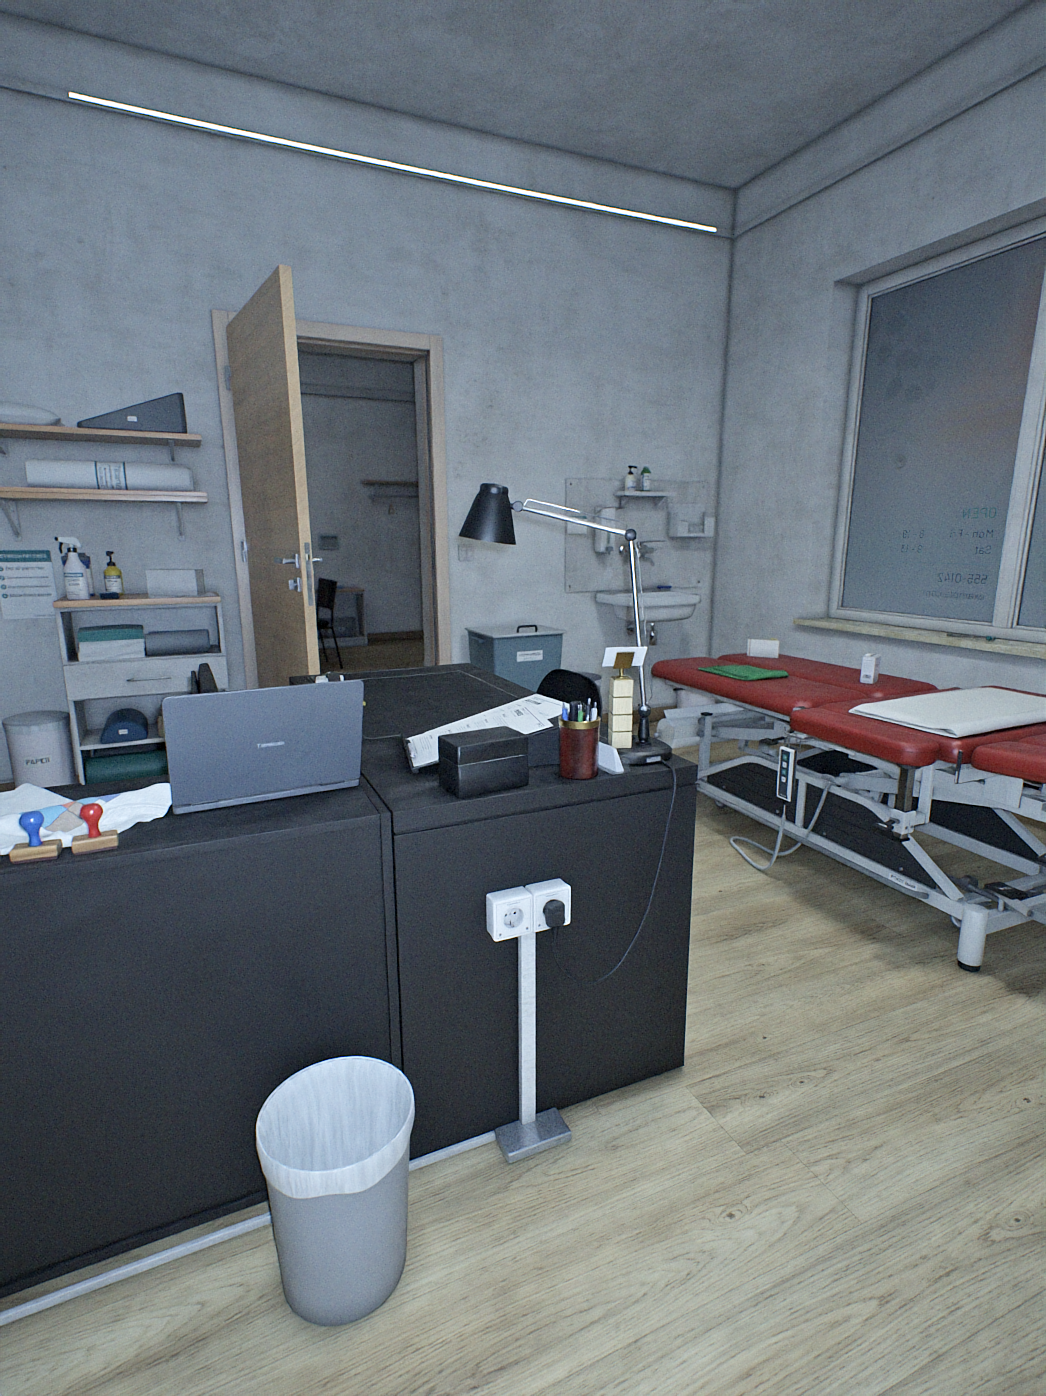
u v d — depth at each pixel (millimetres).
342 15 2903
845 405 3976
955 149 3177
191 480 3368
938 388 3535
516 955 1455
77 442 3280
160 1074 1219
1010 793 2075
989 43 3025
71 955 1126
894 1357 1129
